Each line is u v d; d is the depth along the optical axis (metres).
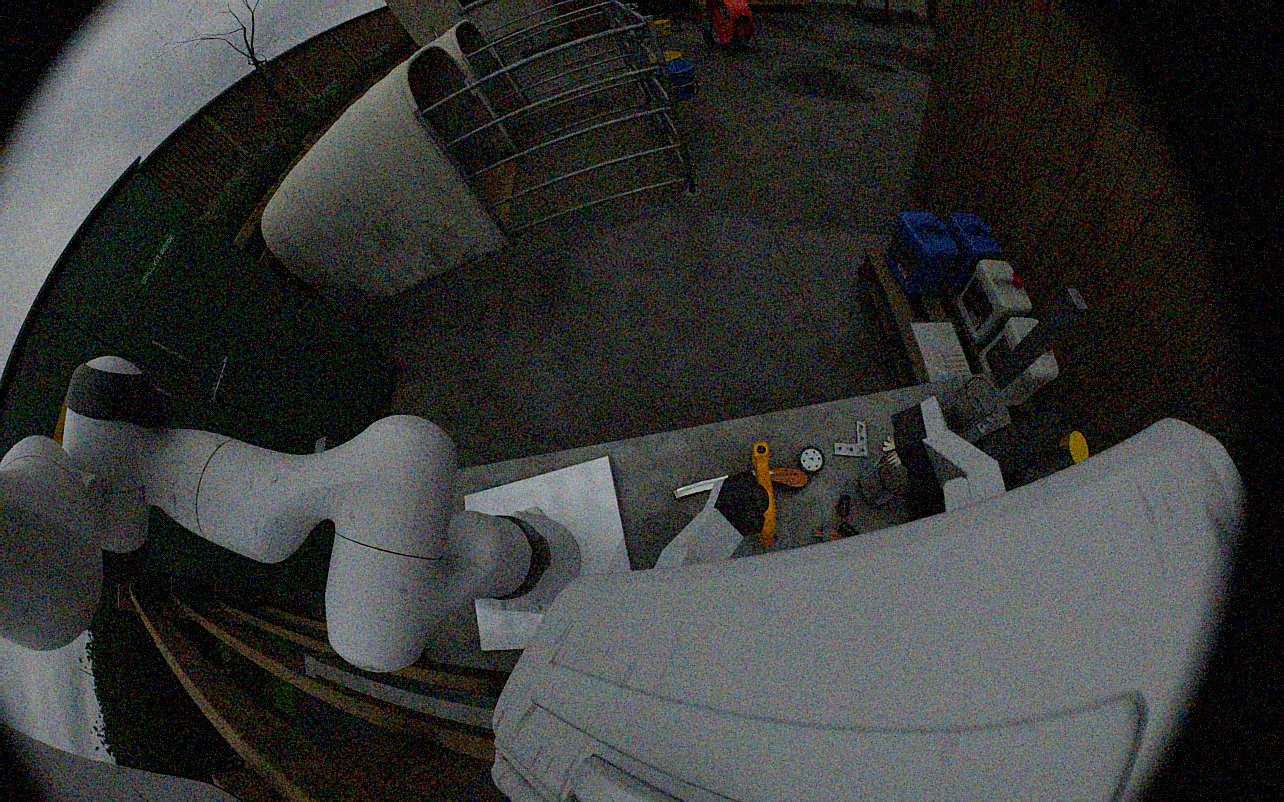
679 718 0.063
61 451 0.080
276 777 0.197
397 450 0.302
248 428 1.126
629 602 0.107
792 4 2.436
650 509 0.605
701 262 1.619
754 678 0.056
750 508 0.126
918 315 1.185
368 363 1.850
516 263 2.038
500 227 1.944
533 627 0.591
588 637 0.108
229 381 1.049
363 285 2.275
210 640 1.407
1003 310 0.725
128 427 0.159
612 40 3.352
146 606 0.616
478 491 0.727
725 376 1.416
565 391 1.639
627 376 1.560
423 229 1.921
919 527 0.050
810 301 1.381
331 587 0.270
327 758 0.265
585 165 2.191
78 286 0.342
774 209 1.582
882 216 1.362
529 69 3.691
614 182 2.012
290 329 1.359
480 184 2.425
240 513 0.234
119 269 0.506
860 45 1.938
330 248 1.910
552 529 0.592
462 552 0.397
